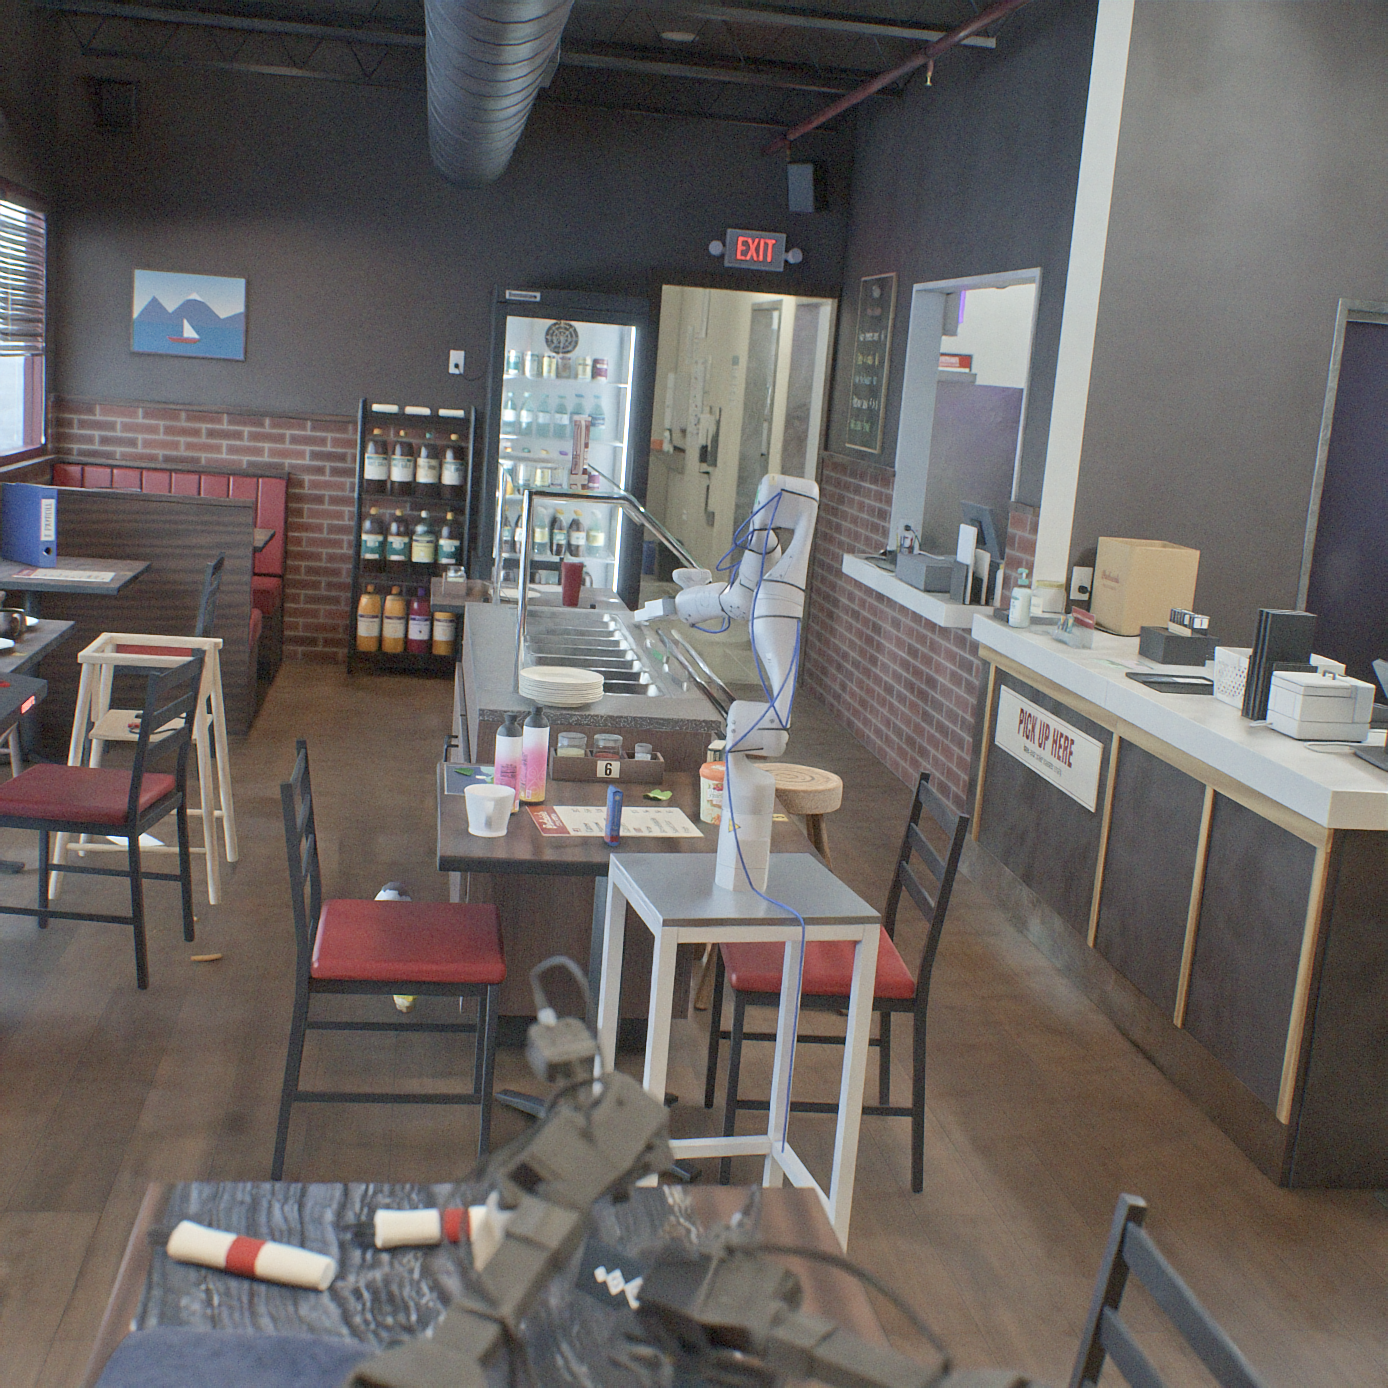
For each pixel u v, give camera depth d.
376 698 8.307
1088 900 4.982
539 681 4.084
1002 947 5.333
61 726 7.187
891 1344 3.070
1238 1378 1.601
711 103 8.860
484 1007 3.872
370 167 8.677
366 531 8.657
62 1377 2.774
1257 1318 3.259
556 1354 1.629
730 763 3.002
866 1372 1.215
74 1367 2.803
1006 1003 4.845
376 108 8.627
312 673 8.797
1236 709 4.512
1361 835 3.679
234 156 8.572
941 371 8.580
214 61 7.772
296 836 3.351
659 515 15.395
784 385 10.498
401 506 9.007
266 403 8.822
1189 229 5.893
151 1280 1.698
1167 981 4.439
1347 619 6.346
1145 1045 4.545
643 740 4.108
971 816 6.062
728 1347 1.297
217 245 8.641
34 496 6.452
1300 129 5.883
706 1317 1.280
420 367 8.900
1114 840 4.821
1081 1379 1.894
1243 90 5.828
